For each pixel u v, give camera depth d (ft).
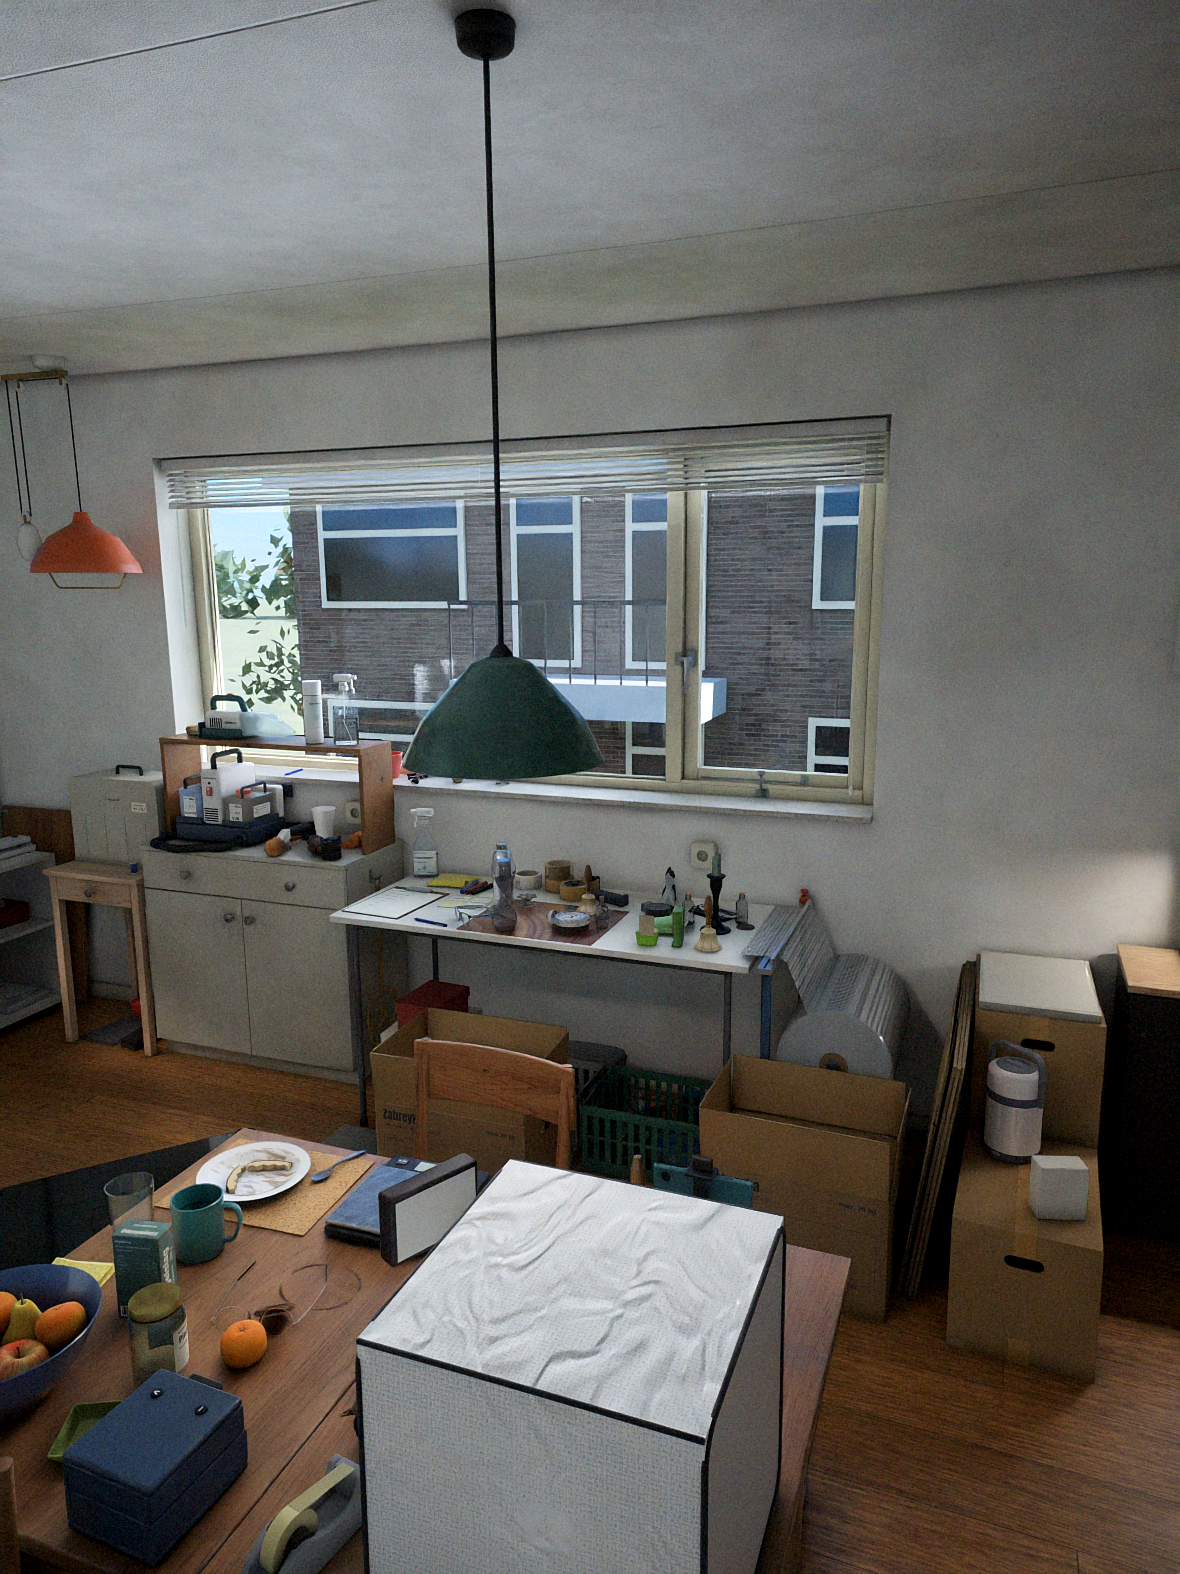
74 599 14.835
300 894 12.704
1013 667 10.632
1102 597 10.242
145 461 13.986
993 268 9.508
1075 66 5.802
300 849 13.150
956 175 7.299
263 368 13.104
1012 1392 8.163
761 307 10.713
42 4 5.114
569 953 10.786
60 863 15.639
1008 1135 9.191
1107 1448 7.665
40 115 6.297
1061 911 10.881
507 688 5.606
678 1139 10.706
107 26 5.301
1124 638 10.237
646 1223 4.080
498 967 13.425
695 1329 3.517
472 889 12.370
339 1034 12.866
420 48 5.492
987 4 5.161
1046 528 10.309
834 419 10.950
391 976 13.561
